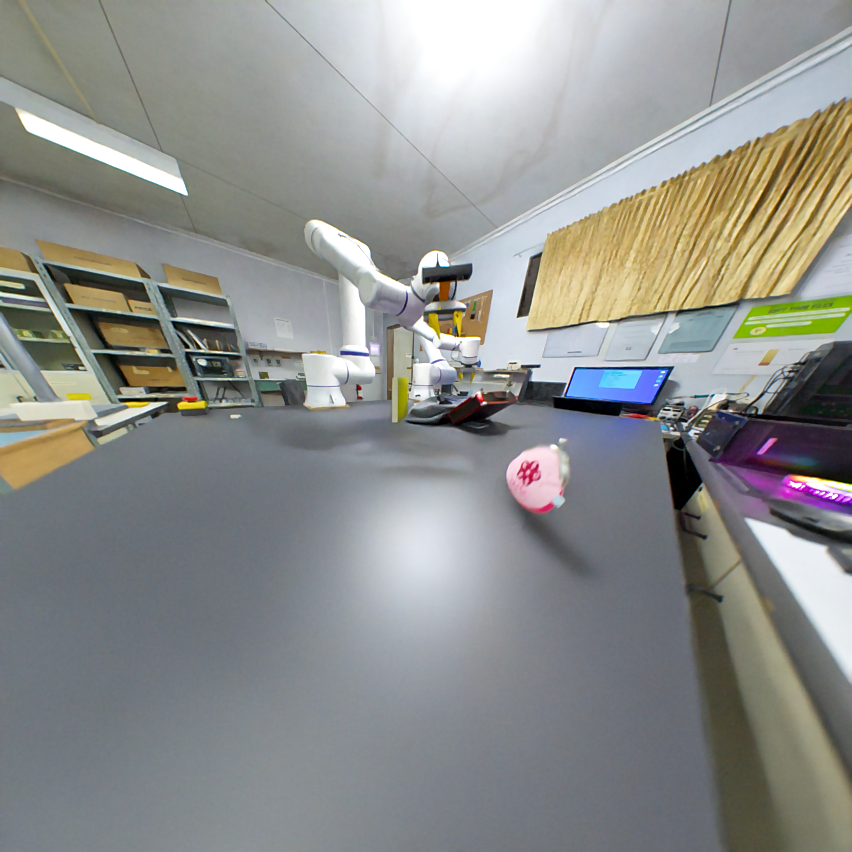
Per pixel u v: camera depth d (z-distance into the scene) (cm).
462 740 10.1
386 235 206.2
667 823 8.3
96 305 176.6
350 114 110.6
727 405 105.2
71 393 177.1
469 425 75.4
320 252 73.9
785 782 17.5
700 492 58.3
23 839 7.6
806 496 42.0
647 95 98.9
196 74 97.7
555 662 13.0
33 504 25.4
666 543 23.0
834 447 47.4
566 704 11.3
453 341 121.0
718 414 71.5
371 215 180.8
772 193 93.0
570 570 19.3
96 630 13.7
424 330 131.8
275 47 88.5
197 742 9.7
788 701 19.8
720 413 70.5
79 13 81.8
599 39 83.2
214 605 15.4
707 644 31.4
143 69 96.7
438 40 85.0
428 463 41.6
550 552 21.2
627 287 133.6
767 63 87.7
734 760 21.4
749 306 105.6
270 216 186.6
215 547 20.3
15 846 7.5
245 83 100.1
